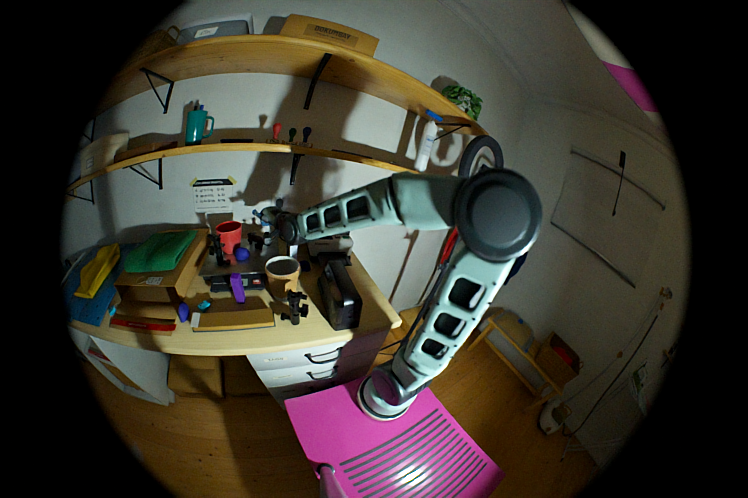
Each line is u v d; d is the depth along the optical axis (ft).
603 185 1.891
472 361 4.525
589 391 1.566
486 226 0.581
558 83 1.600
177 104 0.785
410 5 1.017
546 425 1.854
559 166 3.097
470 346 4.827
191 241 1.507
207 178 1.655
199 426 1.156
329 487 0.276
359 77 1.511
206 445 0.905
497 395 3.394
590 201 2.381
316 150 1.466
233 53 0.618
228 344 1.008
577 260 2.944
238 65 0.884
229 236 1.626
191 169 1.444
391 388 1.181
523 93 3.017
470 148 1.596
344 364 1.897
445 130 2.886
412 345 1.015
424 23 1.359
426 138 2.052
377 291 2.147
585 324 2.485
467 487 0.589
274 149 1.280
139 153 0.473
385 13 1.118
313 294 1.826
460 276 0.731
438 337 0.887
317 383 1.936
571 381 2.331
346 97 1.972
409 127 2.637
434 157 3.188
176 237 1.322
